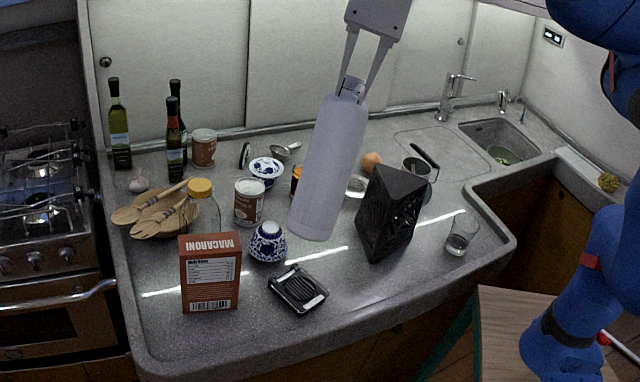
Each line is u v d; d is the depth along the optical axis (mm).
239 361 789
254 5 1230
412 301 876
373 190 1012
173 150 1208
